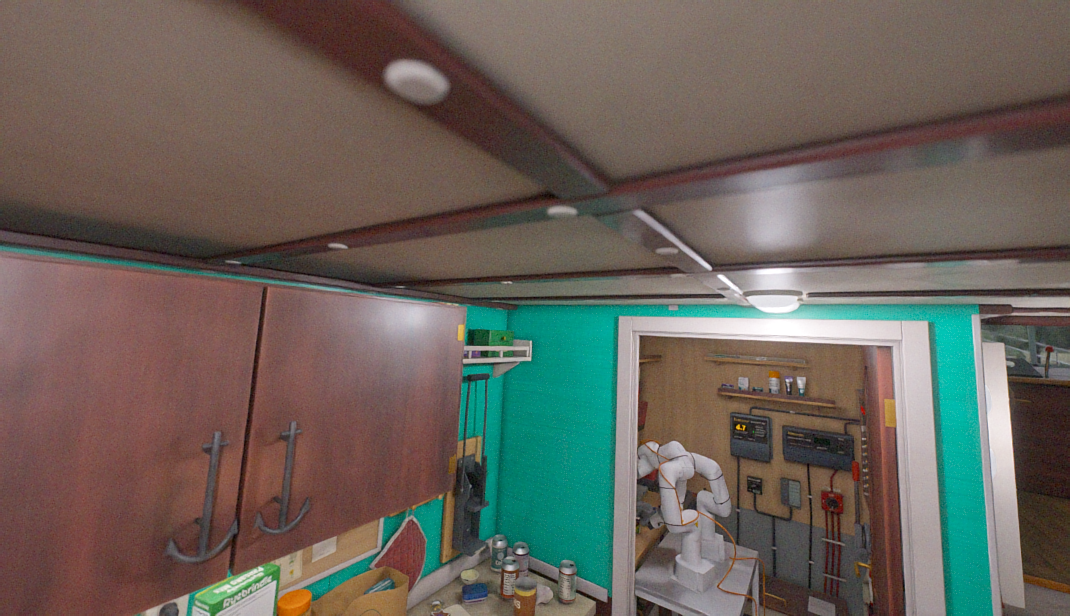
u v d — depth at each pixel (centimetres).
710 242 53.9
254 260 82.0
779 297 95.5
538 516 168.5
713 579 170.5
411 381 101.9
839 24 16.7
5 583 50.3
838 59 18.8
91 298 56.9
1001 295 79.8
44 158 35.8
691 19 16.9
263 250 72.2
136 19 18.4
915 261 54.7
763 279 81.8
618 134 26.6
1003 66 18.7
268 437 74.9
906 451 108.0
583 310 167.9
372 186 38.8
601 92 22.2
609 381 157.8
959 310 105.6
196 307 66.6
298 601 96.7
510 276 94.2
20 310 51.7
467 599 142.9
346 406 87.5
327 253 76.7
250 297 73.0
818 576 257.5
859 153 25.2
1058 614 165.8
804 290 94.6
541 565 164.5
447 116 23.3
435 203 43.1
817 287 88.9
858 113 22.9
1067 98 20.6
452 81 20.0
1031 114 21.0
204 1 17.2
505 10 16.9
